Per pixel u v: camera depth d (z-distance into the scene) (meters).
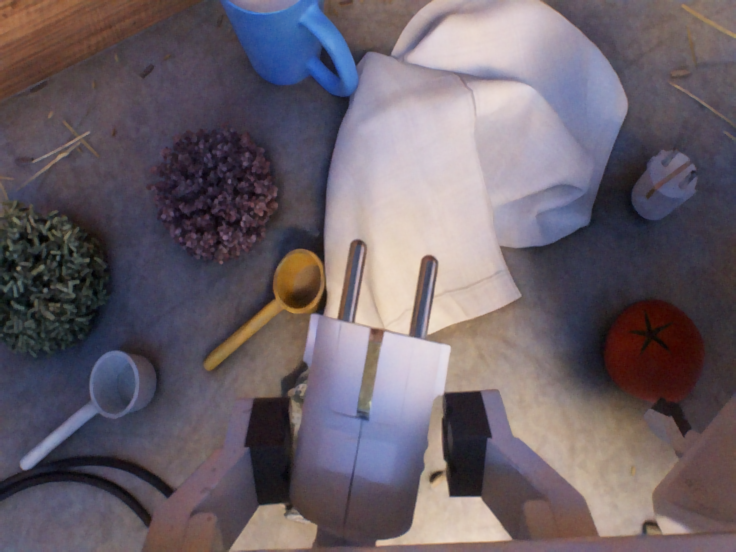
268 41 0.444
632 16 0.514
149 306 0.473
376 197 0.456
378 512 0.128
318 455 0.131
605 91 0.485
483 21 0.490
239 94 0.521
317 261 0.434
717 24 0.506
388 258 0.455
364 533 0.128
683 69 0.497
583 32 0.513
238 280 0.474
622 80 0.498
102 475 0.440
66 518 0.433
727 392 0.424
